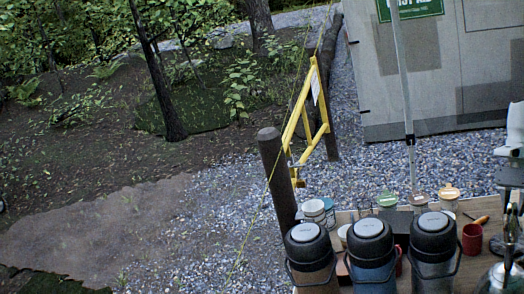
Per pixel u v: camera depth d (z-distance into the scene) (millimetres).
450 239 1077
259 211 3453
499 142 3393
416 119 3801
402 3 3348
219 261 2947
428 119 3768
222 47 10812
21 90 10194
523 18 3081
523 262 1219
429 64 3521
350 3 3483
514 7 3064
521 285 1013
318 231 1236
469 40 3312
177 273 2927
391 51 3572
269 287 2566
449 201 1559
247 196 3718
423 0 3279
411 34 3447
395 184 3281
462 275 1291
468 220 1543
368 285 1205
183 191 4147
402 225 1494
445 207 1586
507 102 3469
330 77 6602
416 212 1613
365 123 3965
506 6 3080
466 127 3700
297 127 4573
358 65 3721
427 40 3427
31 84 10385
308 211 1611
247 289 2601
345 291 1400
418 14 3342
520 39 3168
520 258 1238
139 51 11727
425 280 1152
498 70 3354
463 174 3112
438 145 3650
